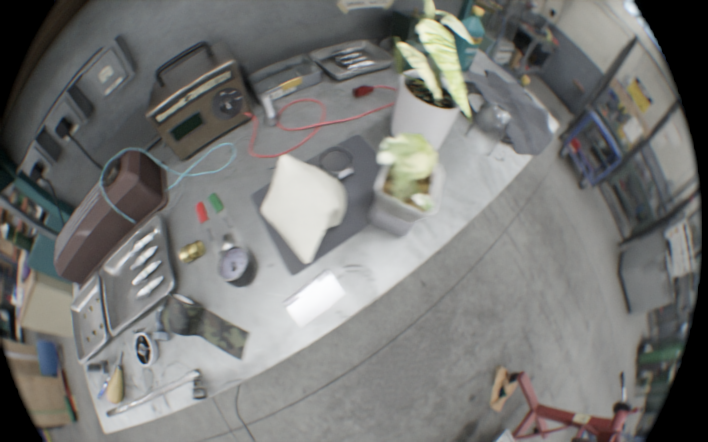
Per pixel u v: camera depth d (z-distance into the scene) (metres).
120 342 0.241
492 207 1.392
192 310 0.250
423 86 0.329
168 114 0.277
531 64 2.351
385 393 0.976
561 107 2.275
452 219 0.347
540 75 2.547
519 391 0.911
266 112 0.384
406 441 0.860
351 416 0.927
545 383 0.898
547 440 0.687
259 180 0.367
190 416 0.838
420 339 1.083
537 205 1.424
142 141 0.402
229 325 0.279
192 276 0.302
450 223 0.345
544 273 1.207
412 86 0.327
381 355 1.054
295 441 0.856
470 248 1.275
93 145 0.272
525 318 1.096
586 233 1.347
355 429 0.897
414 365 1.030
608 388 0.676
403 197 0.271
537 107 0.463
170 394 0.225
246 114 0.396
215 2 0.262
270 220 0.326
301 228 0.284
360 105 0.442
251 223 0.337
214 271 0.307
